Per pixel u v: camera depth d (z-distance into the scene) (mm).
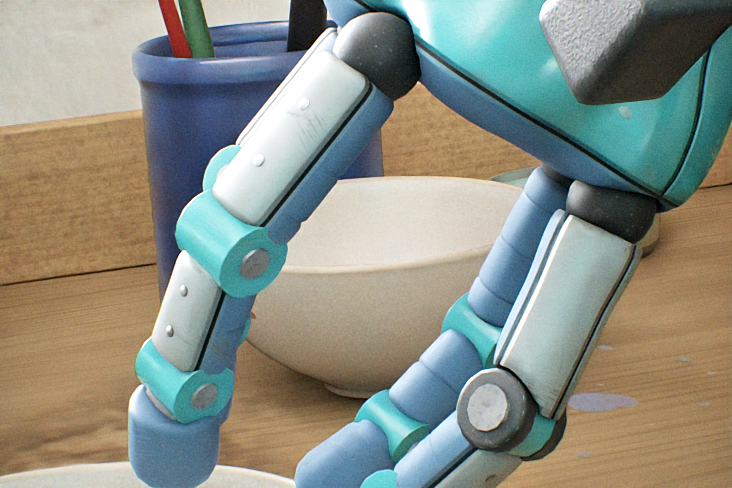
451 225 705
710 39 267
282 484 420
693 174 336
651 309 734
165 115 723
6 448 630
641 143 325
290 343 619
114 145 835
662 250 818
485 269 393
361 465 387
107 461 612
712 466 571
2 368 717
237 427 636
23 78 844
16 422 655
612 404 630
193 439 344
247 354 714
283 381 680
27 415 662
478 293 392
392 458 389
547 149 329
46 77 847
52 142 827
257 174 328
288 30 713
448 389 391
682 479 563
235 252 326
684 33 262
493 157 887
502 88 317
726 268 783
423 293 600
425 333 611
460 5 321
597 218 331
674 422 611
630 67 266
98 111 858
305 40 709
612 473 572
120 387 686
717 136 339
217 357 338
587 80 270
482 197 698
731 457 577
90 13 846
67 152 830
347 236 713
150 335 747
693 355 676
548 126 322
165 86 716
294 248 705
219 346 337
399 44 326
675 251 815
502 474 341
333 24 780
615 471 573
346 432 392
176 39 710
